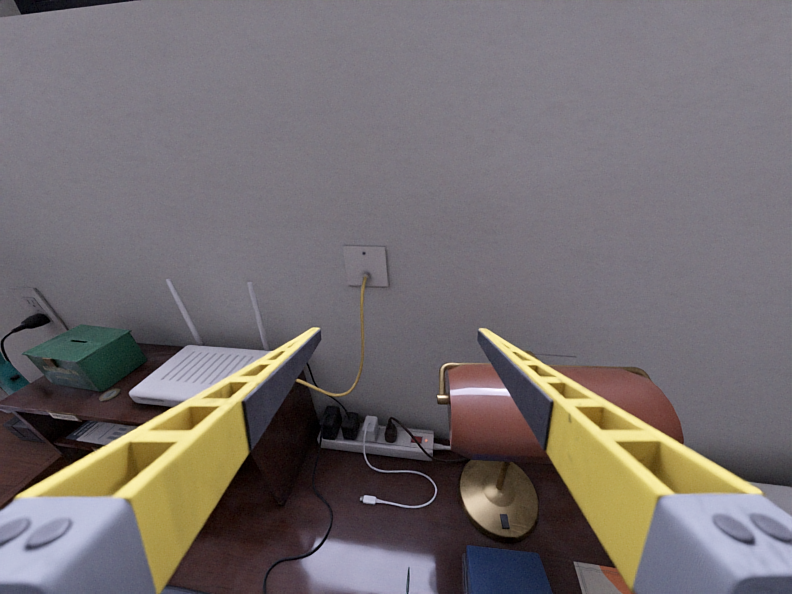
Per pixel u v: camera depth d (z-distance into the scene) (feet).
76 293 1.926
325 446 1.999
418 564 1.454
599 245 1.290
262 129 1.238
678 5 0.886
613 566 1.424
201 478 0.211
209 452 0.220
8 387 1.865
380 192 1.306
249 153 1.298
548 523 1.591
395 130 1.170
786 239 1.173
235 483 1.829
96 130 1.341
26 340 2.286
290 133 1.231
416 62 1.049
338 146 1.231
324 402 2.154
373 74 1.085
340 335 1.786
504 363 0.390
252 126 1.238
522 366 0.346
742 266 1.250
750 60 0.925
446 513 1.649
